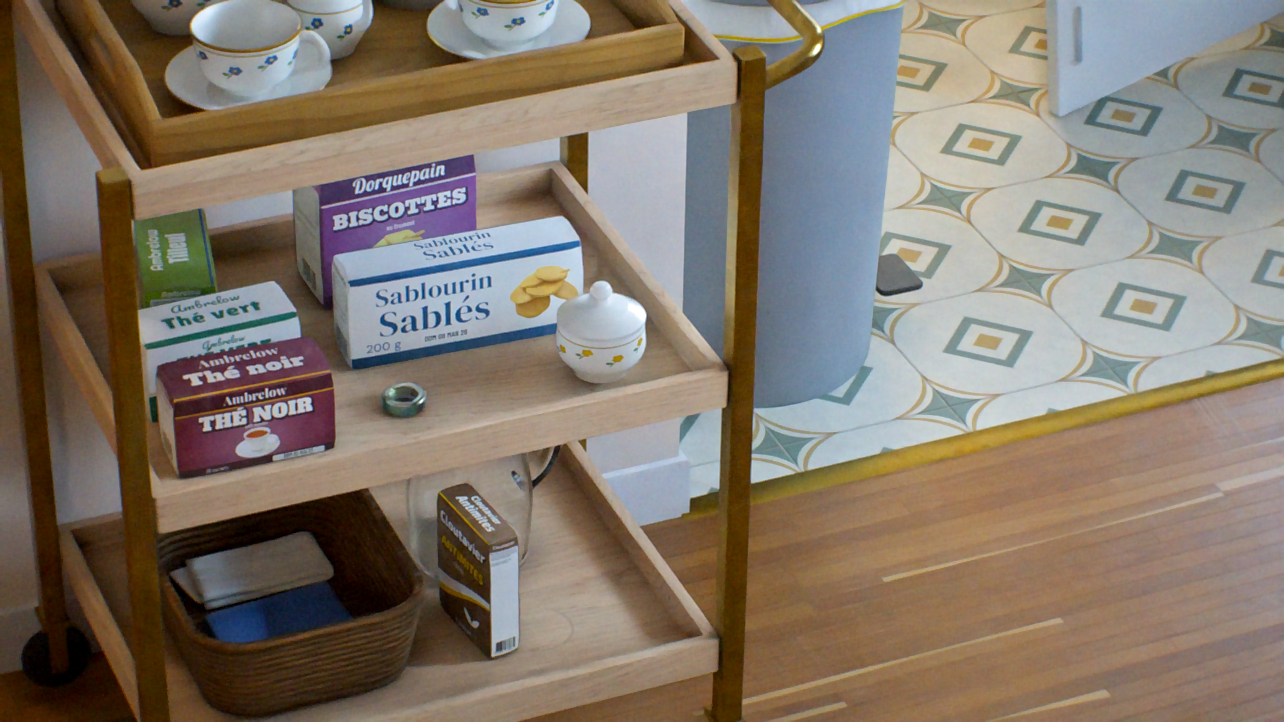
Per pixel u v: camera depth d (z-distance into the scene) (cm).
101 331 316.4
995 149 436.5
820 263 379.1
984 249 416.6
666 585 330.5
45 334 330.2
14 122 310.6
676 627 328.9
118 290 278.7
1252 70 454.9
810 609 357.9
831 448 381.8
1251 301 407.8
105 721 341.1
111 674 347.3
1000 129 440.7
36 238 324.5
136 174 275.1
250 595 329.8
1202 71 454.4
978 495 374.8
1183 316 404.9
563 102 286.6
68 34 300.0
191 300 306.4
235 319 303.9
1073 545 367.5
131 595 295.7
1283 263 415.0
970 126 441.3
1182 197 427.4
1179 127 441.9
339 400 307.6
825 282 381.0
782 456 380.5
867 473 377.6
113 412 301.0
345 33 292.2
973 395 390.8
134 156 282.7
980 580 362.2
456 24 297.9
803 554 365.7
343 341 311.8
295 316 304.7
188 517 292.9
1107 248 417.2
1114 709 344.7
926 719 343.2
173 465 298.2
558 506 344.8
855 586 361.2
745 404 309.8
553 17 294.1
